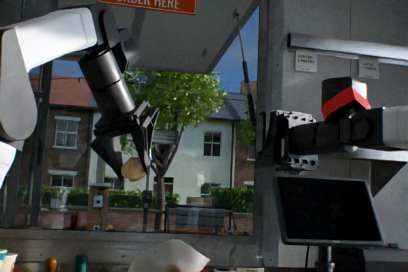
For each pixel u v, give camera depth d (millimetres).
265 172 1490
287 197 1199
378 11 1654
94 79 773
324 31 1598
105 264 1341
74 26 687
